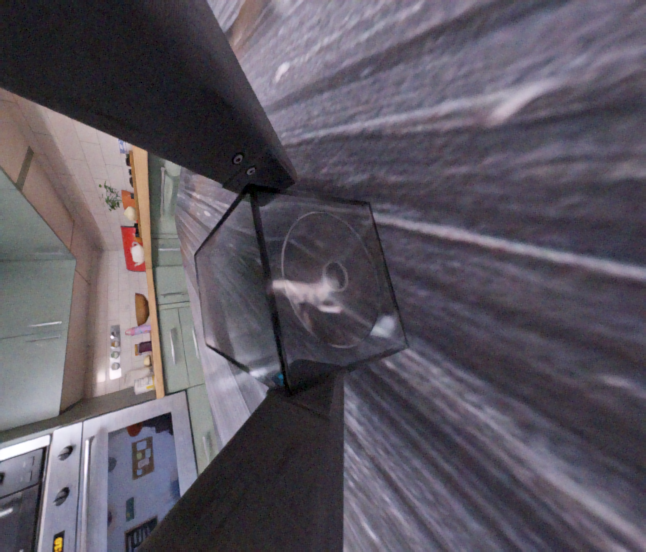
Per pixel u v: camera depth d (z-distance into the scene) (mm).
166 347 915
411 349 70
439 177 60
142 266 1326
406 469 75
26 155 783
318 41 95
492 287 53
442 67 58
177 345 936
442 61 58
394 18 67
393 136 70
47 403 862
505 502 54
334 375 54
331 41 89
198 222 329
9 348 912
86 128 797
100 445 669
